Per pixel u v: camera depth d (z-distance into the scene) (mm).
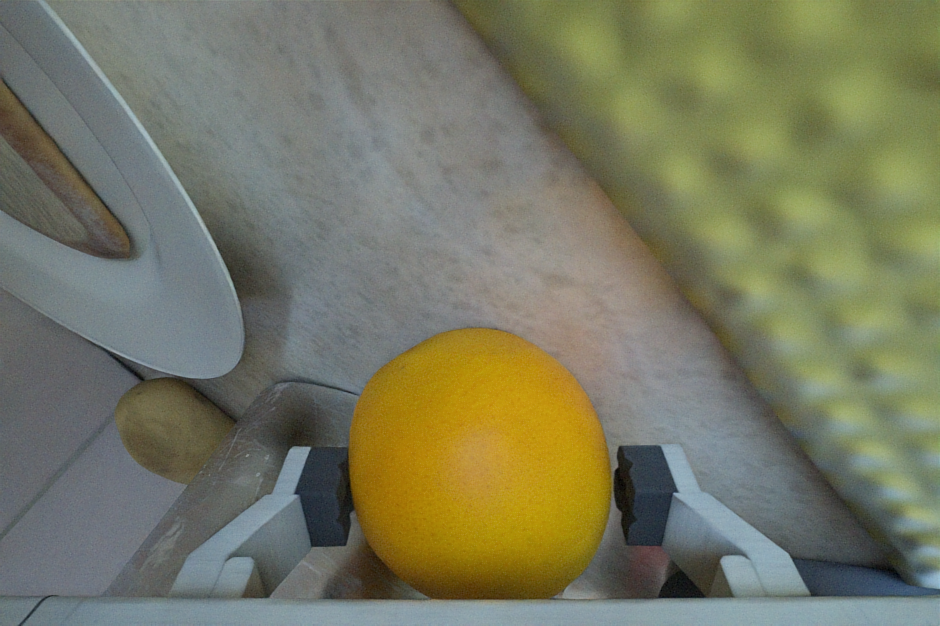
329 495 126
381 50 108
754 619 90
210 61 131
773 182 86
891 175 78
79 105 134
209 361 219
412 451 118
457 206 131
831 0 66
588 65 85
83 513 364
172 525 222
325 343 218
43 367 354
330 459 135
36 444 348
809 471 145
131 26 134
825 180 82
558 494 118
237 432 252
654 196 97
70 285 251
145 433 313
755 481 159
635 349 140
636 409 159
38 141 173
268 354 253
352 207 148
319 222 160
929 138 73
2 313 341
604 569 268
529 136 108
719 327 113
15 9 112
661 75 81
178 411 322
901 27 66
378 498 122
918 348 96
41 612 93
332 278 179
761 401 134
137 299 228
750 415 139
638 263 119
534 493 116
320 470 132
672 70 80
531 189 117
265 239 180
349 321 196
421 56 105
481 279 147
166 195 139
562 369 139
